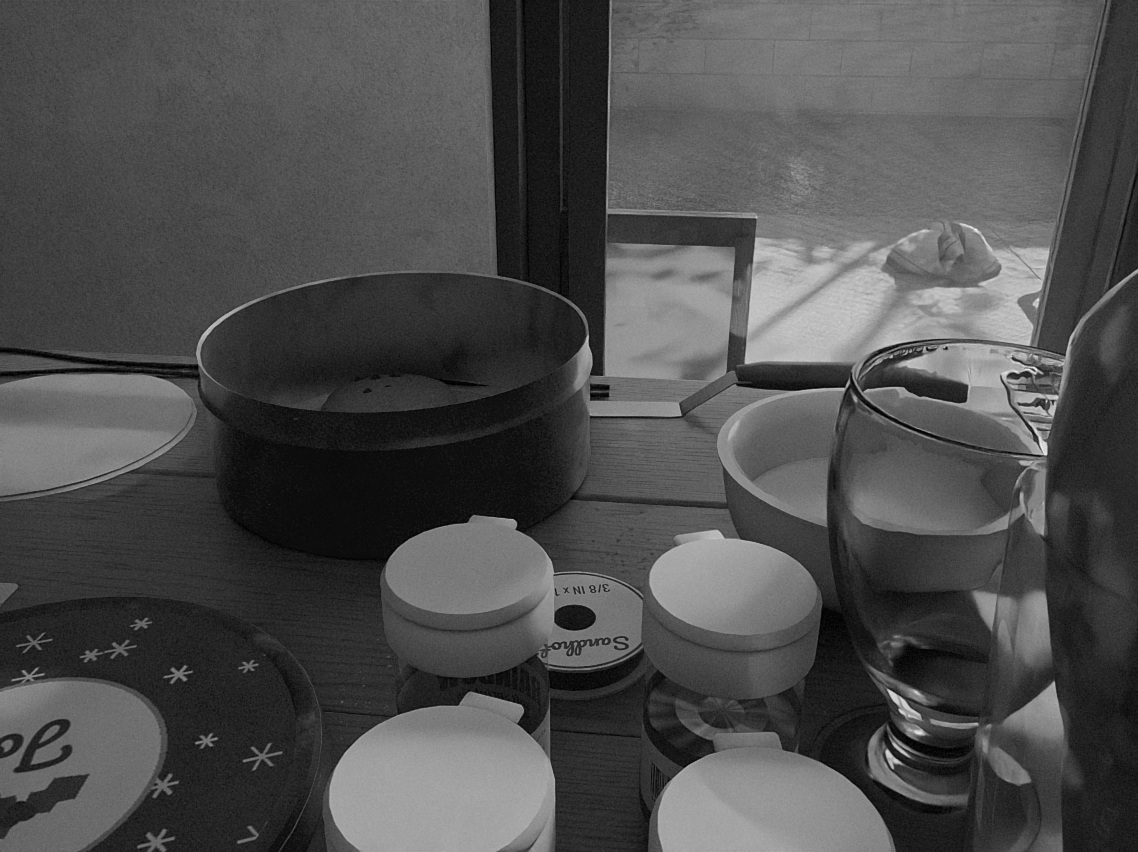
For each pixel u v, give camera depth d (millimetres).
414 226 1582
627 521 462
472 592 259
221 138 1557
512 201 1598
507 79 1519
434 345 585
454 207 1561
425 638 254
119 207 1624
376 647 380
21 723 325
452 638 252
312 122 1530
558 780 321
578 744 335
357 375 583
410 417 405
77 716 327
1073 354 173
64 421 552
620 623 373
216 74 1515
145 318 1704
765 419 443
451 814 194
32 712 329
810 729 342
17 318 1732
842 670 369
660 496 483
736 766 205
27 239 1667
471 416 414
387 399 538
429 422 408
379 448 407
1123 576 162
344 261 1620
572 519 464
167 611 378
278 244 1620
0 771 306
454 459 418
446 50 1463
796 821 192
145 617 375
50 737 319
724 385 558
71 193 1623
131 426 547
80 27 1508
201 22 1485
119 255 1660
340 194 1573
